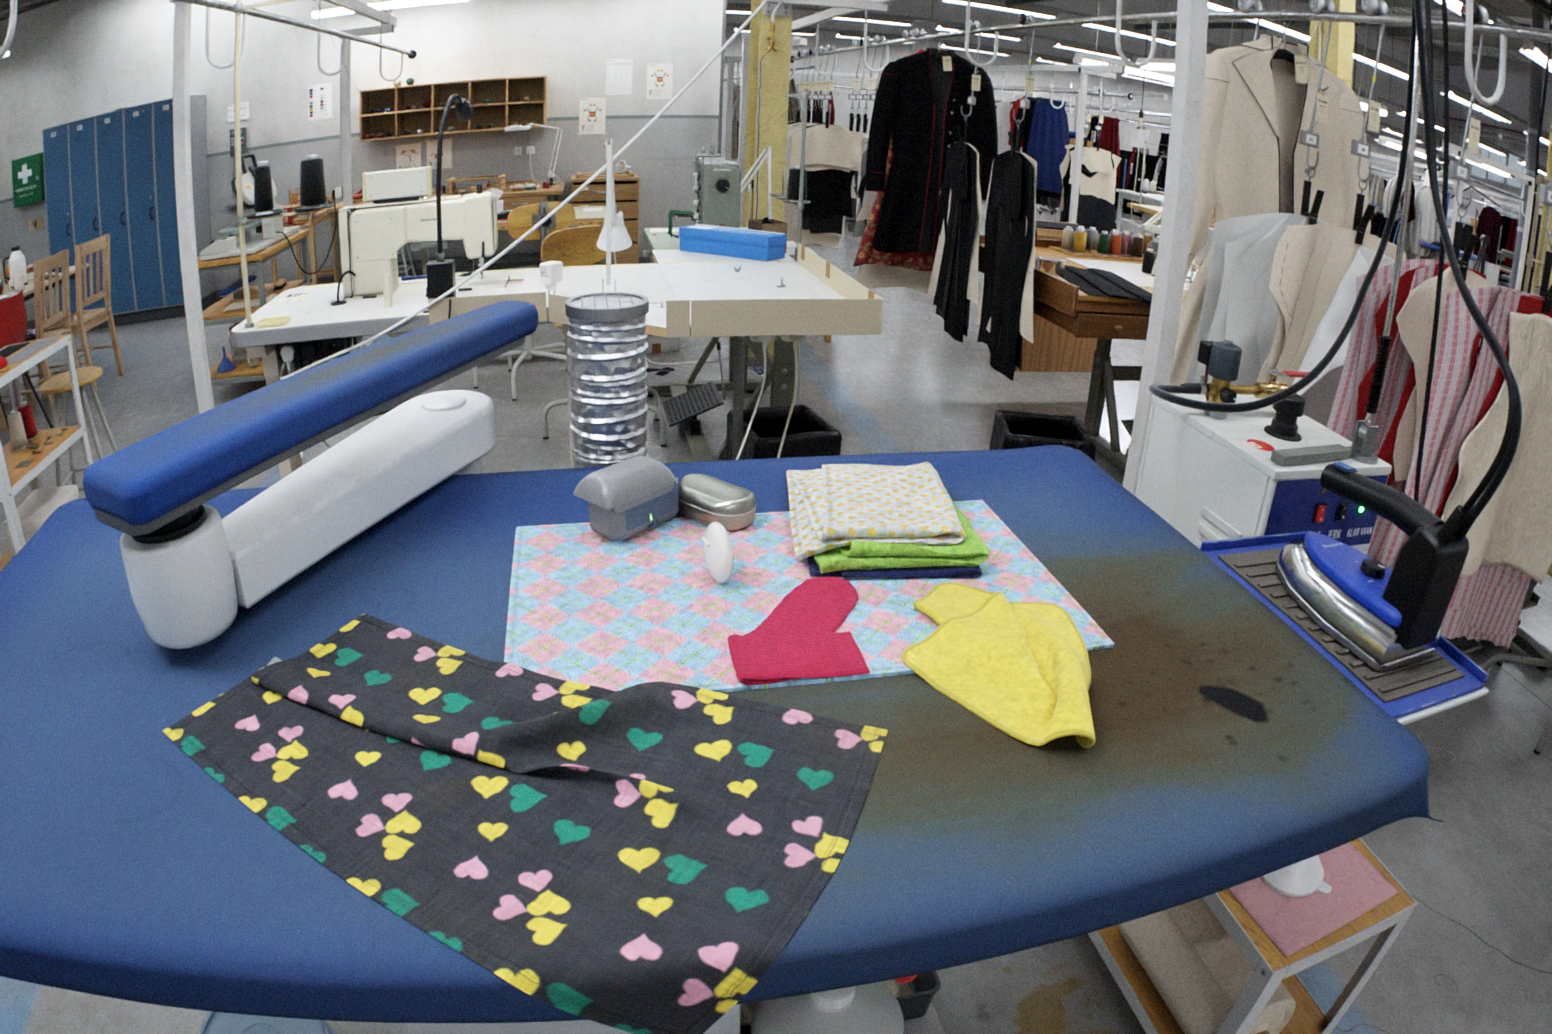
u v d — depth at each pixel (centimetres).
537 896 52.7
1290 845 59.1
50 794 52.4
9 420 224.5
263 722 65.3
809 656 78.1
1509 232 1136.5
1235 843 57.1
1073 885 54.5
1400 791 61.3
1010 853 57.9
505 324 110.8
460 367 103.9
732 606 86.5
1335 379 176.4
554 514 103.6
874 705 74.0
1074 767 66.9
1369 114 155.8
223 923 45.7
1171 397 107.3
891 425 409.5
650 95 683.0
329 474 92.2
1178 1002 118.8
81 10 513.5
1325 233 166.5
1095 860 56.6
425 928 48.7
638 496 95.7
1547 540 132.0
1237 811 60.4
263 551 78.5
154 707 64.8
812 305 205.8
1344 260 168.8
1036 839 59.2
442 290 212.2
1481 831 168.1
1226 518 113.9
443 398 114.7
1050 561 98.2
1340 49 462.7
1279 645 81.6
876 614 86.3
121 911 44.1
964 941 53.2
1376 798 60.3
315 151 634.6
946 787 64.9
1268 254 182.5
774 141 437.8
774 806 62.5
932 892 54.4
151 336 559.6
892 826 61.0
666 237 383.0
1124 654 81.6
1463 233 990.8
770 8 407.3
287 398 79.9
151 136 546.7
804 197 327.3
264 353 209.9
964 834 60.1
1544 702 213.9
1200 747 68.7
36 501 240.4
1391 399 151.0
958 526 93.4
